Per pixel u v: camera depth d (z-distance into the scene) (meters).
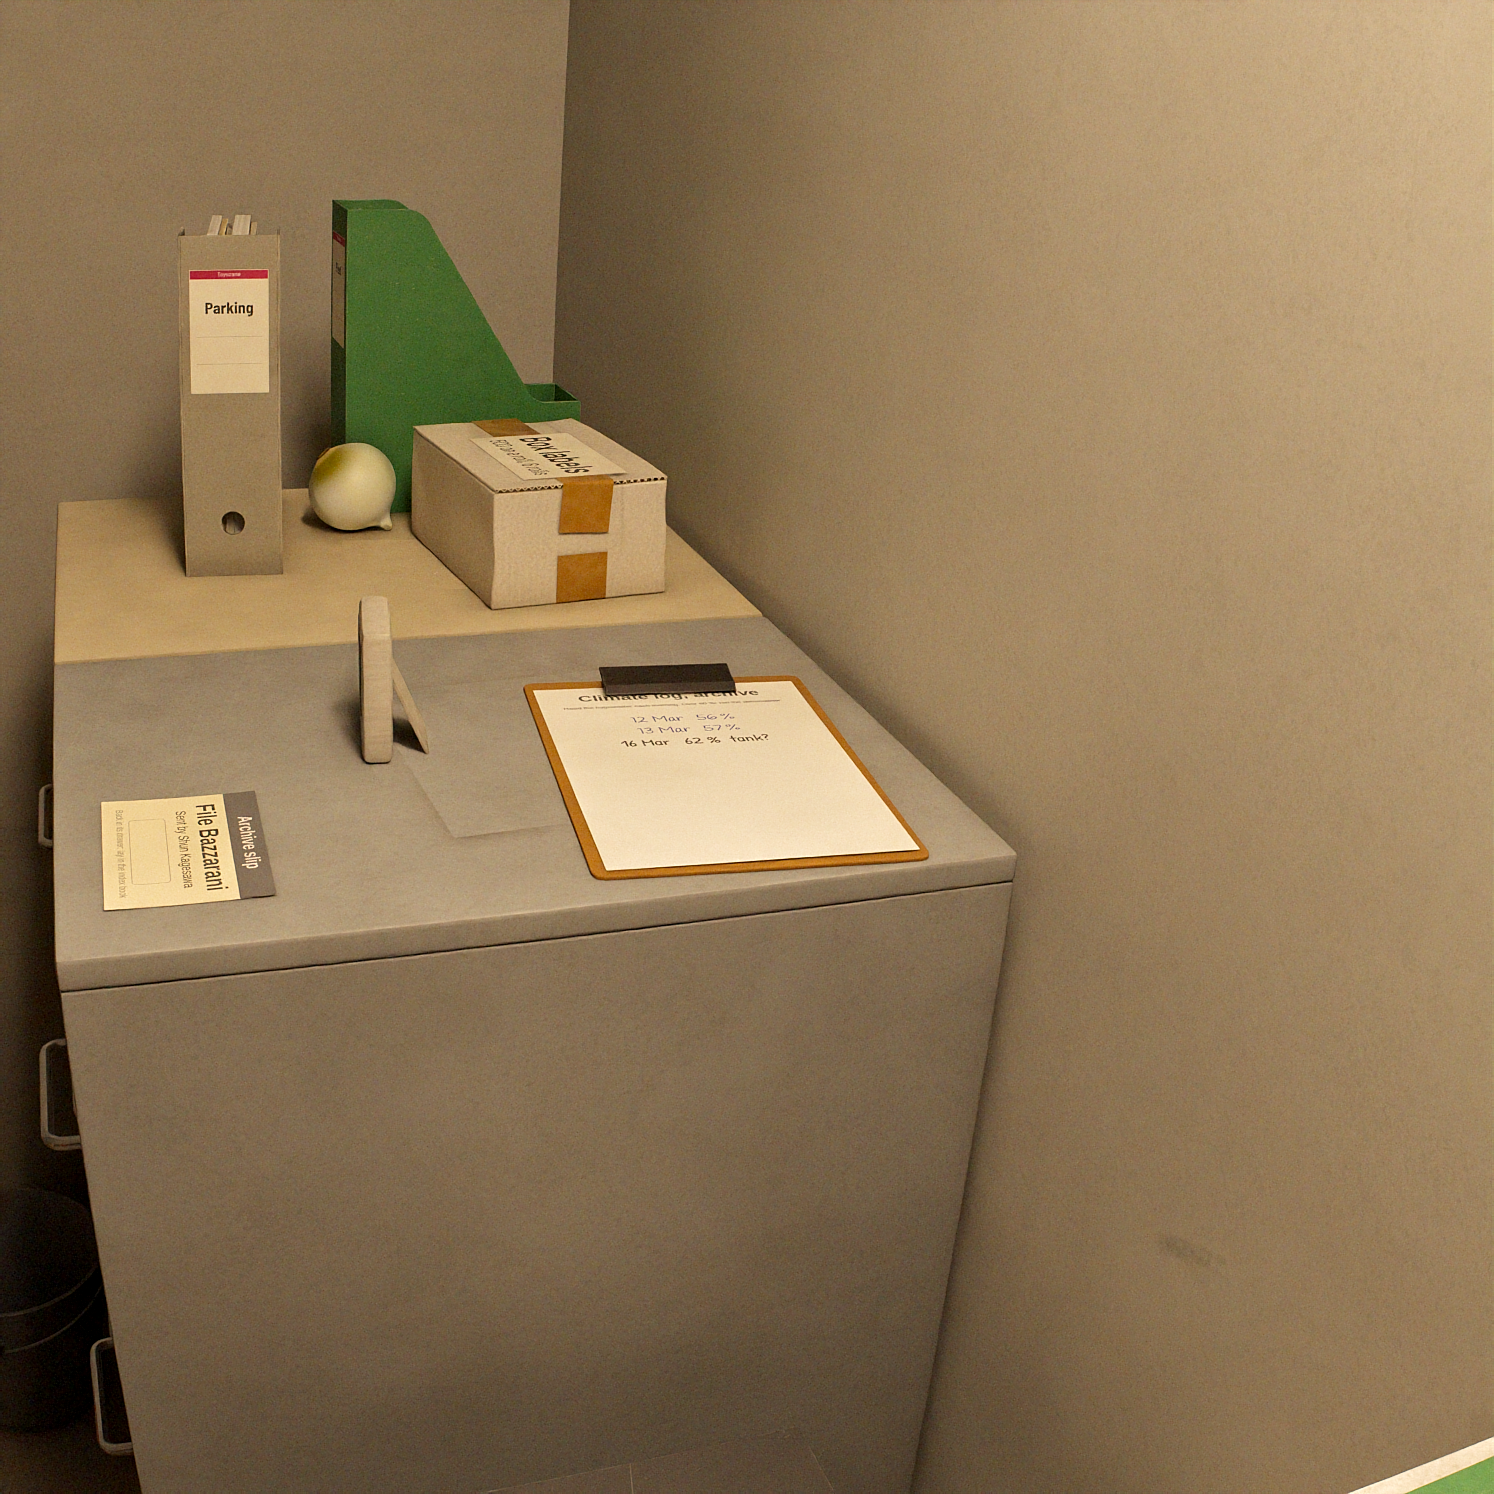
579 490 1.510
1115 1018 1.084
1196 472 0.958
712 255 1.653
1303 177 0.842
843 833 1.154
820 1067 1.167
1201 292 0.936
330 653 1.399
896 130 1.266
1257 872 0.934
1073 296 1.061
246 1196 1.046
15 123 1.874
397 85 2.019
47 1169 2.422
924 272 1.246
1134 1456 1.086
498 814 1.154
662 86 1.752
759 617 1.548
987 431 1.181
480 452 1.583
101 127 1.913
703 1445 1.280
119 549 1.610
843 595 1.431
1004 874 1.157
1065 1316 1.165
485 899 1.047
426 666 1.387
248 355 1.484
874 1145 1.214
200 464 1.511
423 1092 1.062
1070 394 1.076
